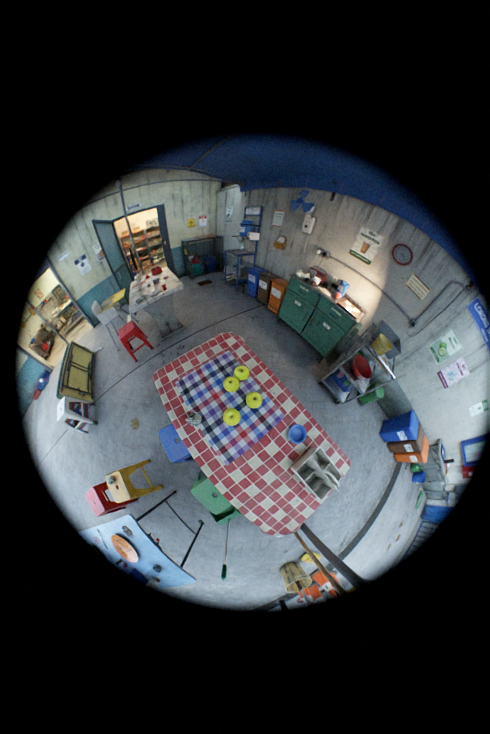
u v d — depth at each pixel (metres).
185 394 0.632
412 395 1.006
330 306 1.206
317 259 1.272
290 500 0.436
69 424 0.456
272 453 0.554
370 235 0.566
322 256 1.191
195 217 1.508
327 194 0.470
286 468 0.522
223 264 2.853
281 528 0.345
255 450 0.553
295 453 0.562
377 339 0.797
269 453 0.552
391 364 0.867
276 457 0.546
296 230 1.137
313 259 1.313
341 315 1.160
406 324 0.815
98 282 1.095
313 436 0.610
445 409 0.508
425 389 0.798
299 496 0.448
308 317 1.537
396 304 0.810
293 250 1.418
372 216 0.381
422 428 0.880
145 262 3.055
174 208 1.042
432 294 0.382
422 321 0.618
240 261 2.297
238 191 0.964
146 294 1.027
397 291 0.729
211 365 0.734
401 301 0.747
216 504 0.561
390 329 0.966
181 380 0.664
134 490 0.482
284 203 0.869
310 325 1.585
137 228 1.673
